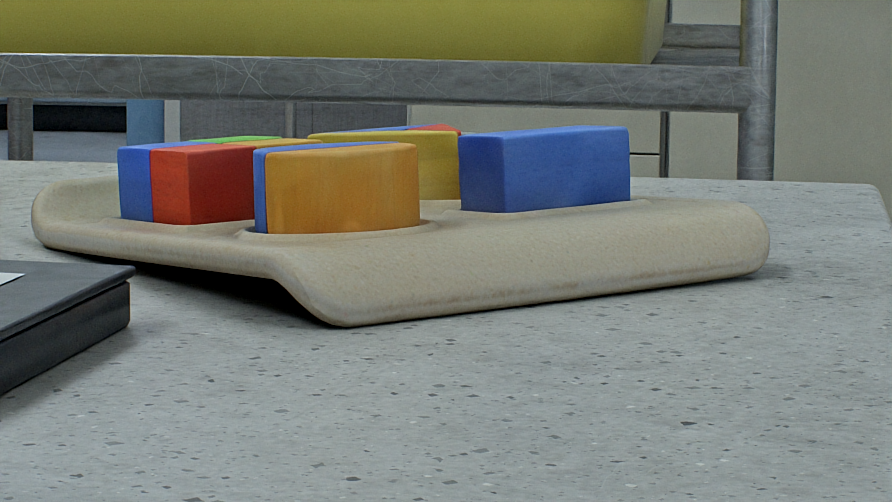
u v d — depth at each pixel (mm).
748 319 621
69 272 589
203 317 616
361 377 543
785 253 737
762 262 687
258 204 655
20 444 472
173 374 543
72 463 457
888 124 4164
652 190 890
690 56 1631
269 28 1373
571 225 661
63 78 1359
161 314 620
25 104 1800
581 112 4241
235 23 1375
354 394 524
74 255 717
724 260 677
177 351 570
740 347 583
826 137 4184
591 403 517
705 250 674
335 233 637
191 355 566
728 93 1305
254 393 524
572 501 433
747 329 607
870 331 605
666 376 547
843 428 494
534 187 692
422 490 440
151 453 466
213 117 4946
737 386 536
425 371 550
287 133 4578
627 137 712
